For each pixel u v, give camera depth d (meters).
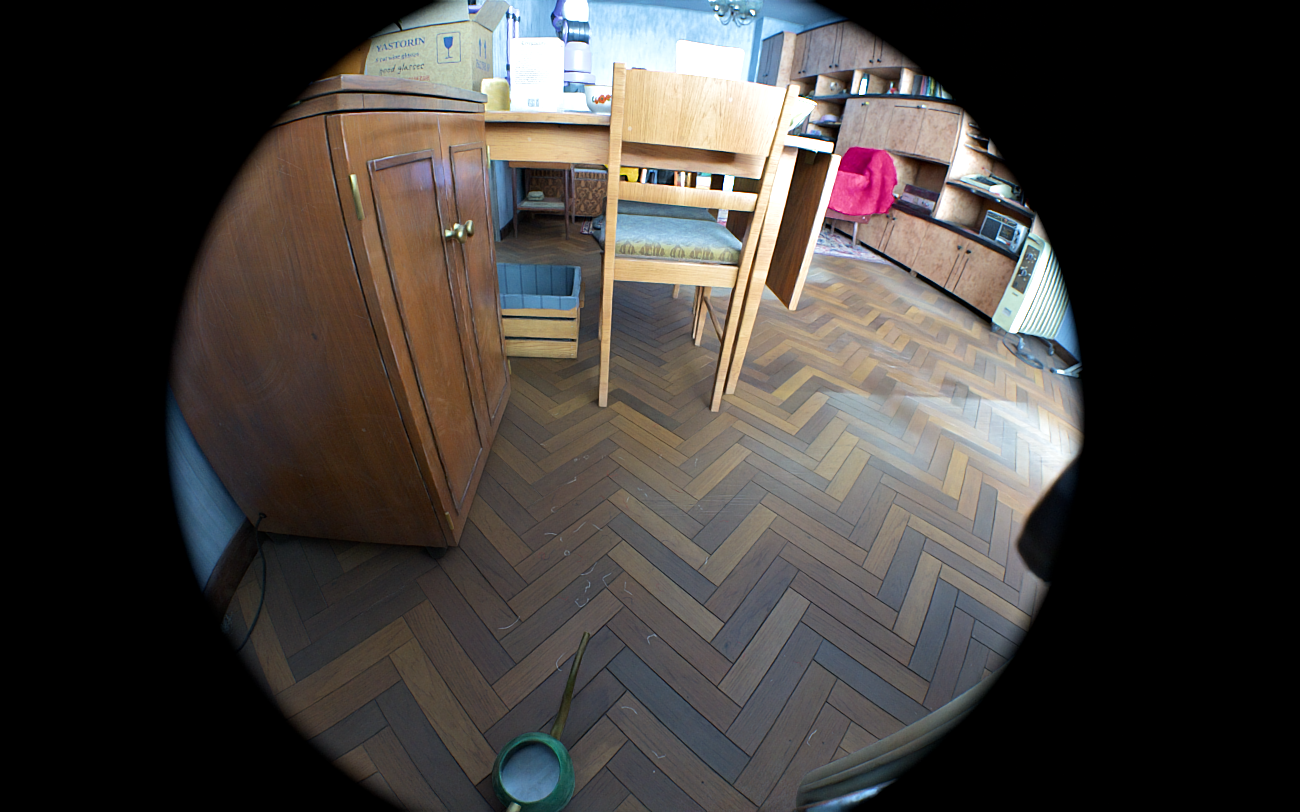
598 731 0.556
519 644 0.653
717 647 0.672
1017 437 1.243
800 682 0.626
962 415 1.326
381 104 0.382
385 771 0.471
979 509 0.962
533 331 1.353
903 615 0.725
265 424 0.546
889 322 1.984
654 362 1.453
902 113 2.731
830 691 0.615
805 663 0.652
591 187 3.091
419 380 0.550
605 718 0.572
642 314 1.796
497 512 0.873
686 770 0.519
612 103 0.740
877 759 0.262
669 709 0.588
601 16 5.113
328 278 0.418
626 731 0.559
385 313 0.454
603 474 0.987
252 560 0.707
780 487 0.993
